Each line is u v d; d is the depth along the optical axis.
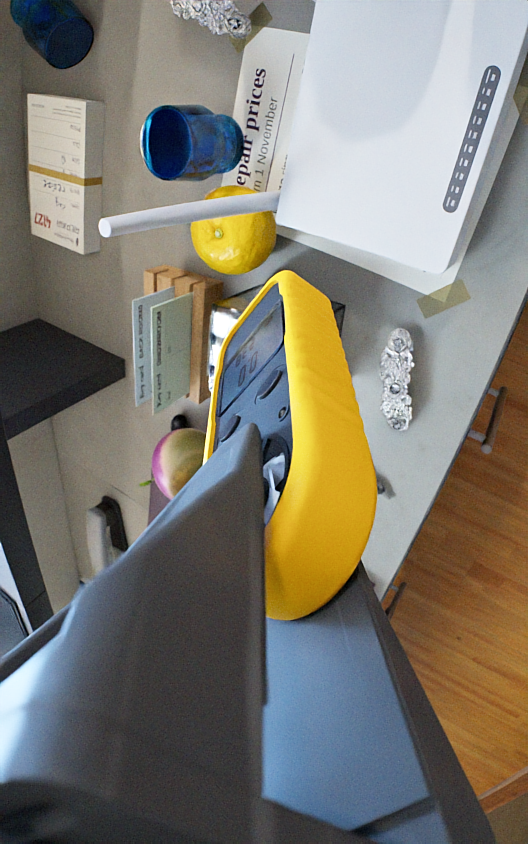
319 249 0.361
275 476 0.116
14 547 0.467
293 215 0.323
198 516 0.057
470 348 0.333
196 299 0.413
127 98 0.383
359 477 0.091
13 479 0.430
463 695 1.728
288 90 0.312
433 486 0.404
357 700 0.074
